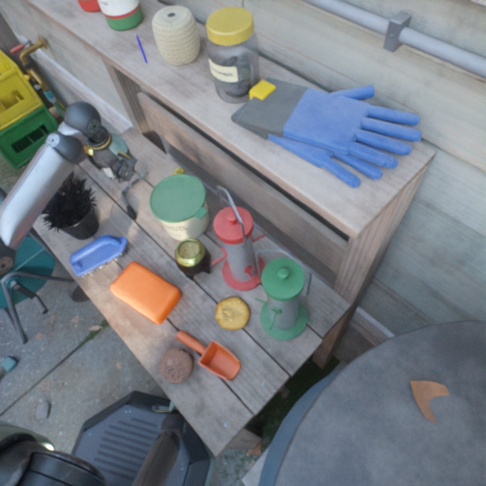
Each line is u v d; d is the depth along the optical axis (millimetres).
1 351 1814
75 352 1776
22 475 469
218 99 595
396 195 480
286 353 858
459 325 441
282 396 1588
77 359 1758
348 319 1072
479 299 709
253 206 1051
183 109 593
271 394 817
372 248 667
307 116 511
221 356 858
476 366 414
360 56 547
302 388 1599
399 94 538
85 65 1602
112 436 1342
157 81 633
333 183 491
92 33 727
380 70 537
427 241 702
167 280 980
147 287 920
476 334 433
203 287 961
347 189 484
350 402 410
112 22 706
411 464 371
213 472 1477
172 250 1025
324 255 919
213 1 705
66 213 991
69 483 465
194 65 645
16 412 1664
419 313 913
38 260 1625
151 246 1038
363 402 408
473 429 380
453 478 360
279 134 509
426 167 517
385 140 477
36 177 772
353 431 394
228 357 845
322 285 932
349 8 467
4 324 1885
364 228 460
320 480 376
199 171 1412
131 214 1074
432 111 517
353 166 491
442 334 437
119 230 1076
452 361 419
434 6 427
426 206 653
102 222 1096
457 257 672
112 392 1667
